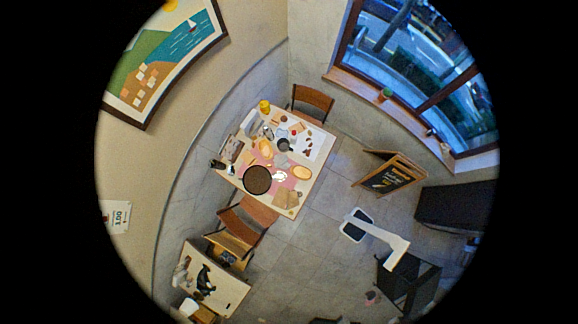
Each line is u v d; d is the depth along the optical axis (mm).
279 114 1016
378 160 1771
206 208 1030
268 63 855
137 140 273
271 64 897
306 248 1490
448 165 931
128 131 221
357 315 1161
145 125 278
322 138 1002
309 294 1312
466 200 727
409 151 1269
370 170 1735
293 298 1287
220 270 744
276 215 1154
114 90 110
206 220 1102
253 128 932
